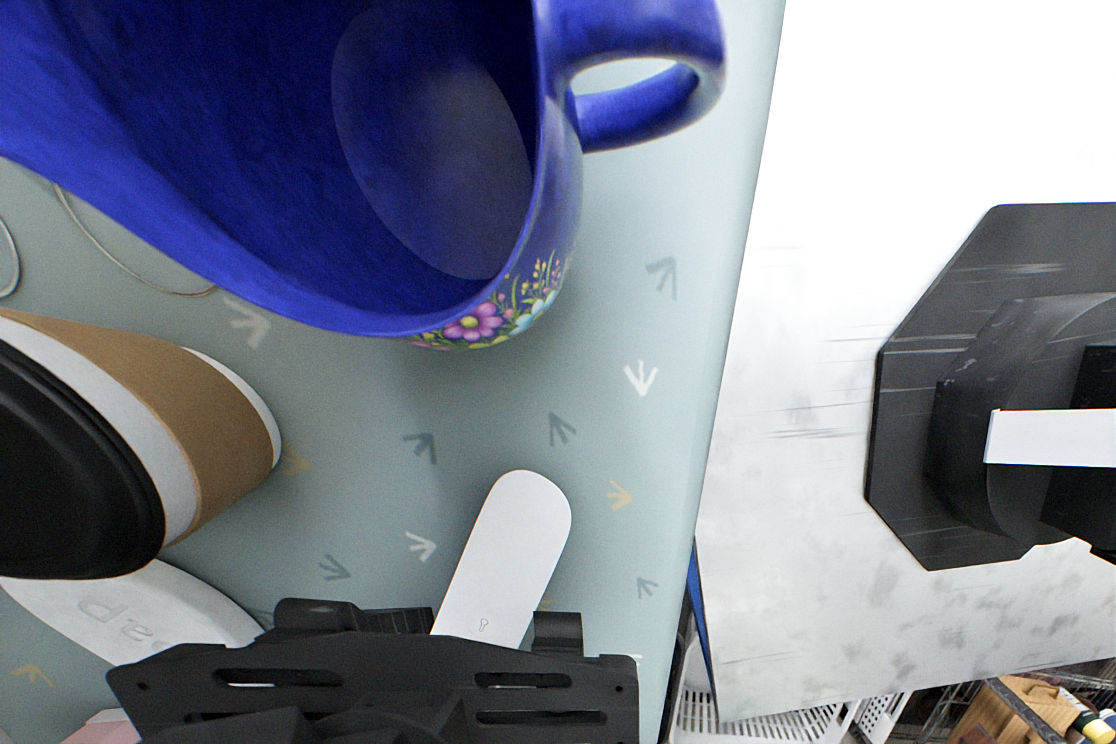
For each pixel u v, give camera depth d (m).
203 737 0.103
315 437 0.203
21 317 0.123
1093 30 0.228
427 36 0.146
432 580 0.248
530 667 0.165
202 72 0.123
